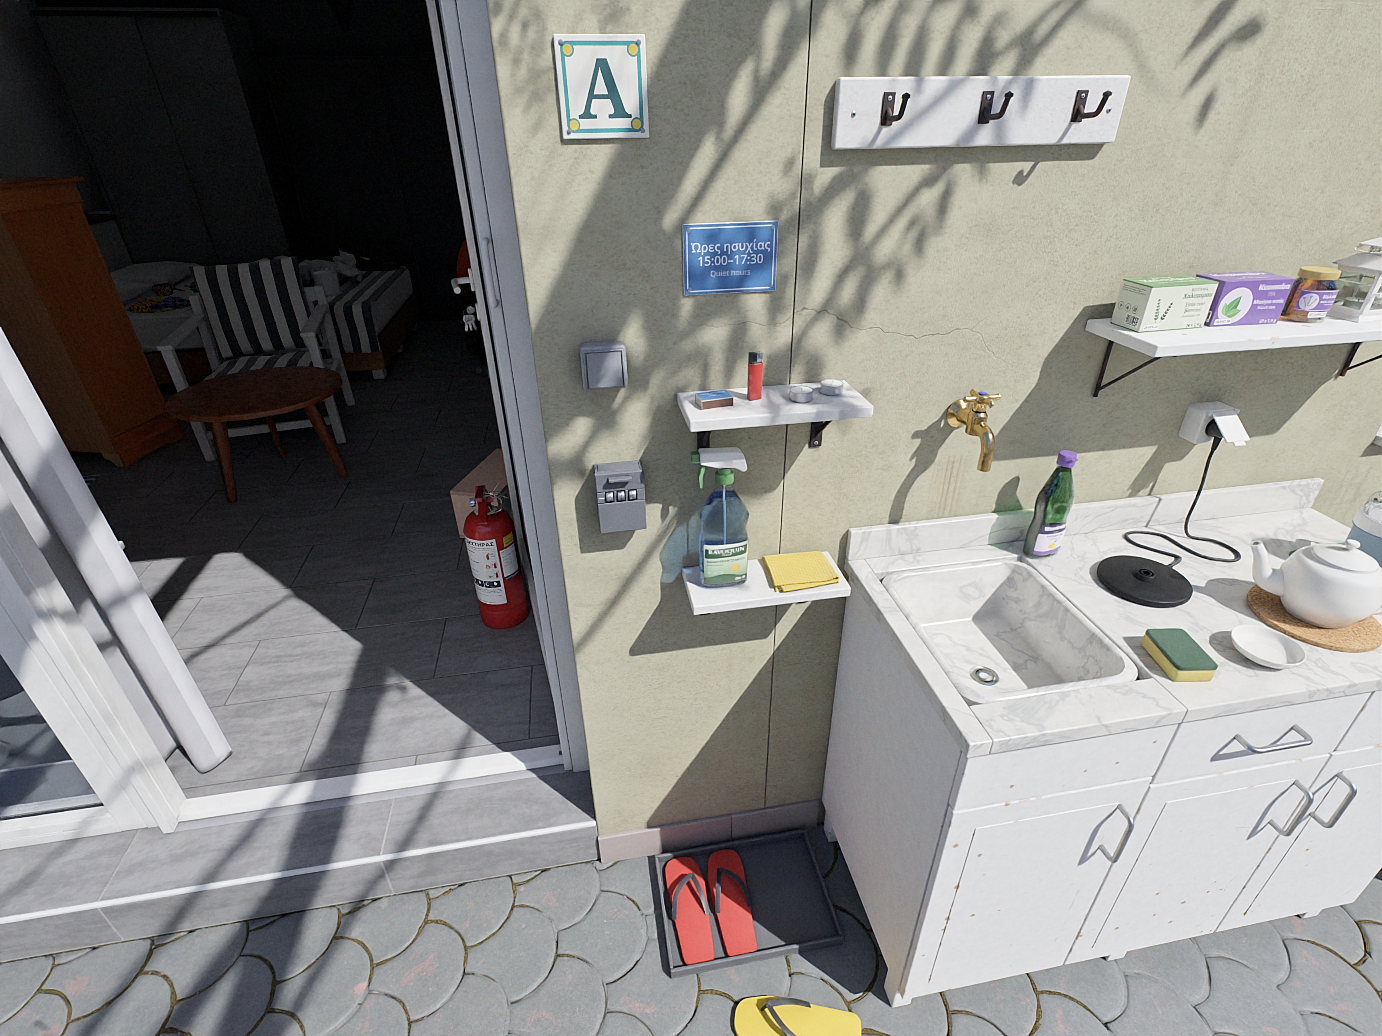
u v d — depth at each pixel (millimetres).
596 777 1597
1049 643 1309
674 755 1607
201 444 3456
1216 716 1054
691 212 1026
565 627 1565
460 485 2764
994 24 974
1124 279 1164
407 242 5559
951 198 1083
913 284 1142
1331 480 1541
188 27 4698
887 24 950
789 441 1248
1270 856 1346
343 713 1998
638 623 1394
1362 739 1188
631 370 1130
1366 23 1063
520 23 878
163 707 1678
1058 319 1222
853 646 1437
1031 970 1409
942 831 1122
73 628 1429
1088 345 1259
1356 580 1113
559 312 1064
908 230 1096
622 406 1158
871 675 1354
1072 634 1242
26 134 4646
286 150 5113
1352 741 1185
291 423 3557
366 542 2809
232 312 3643
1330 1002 1451
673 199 1013
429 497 3138
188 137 4995
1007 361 1246
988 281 1163
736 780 1691
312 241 5437
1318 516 1514
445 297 5840
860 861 1528
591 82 918
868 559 1392
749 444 1236
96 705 1457
